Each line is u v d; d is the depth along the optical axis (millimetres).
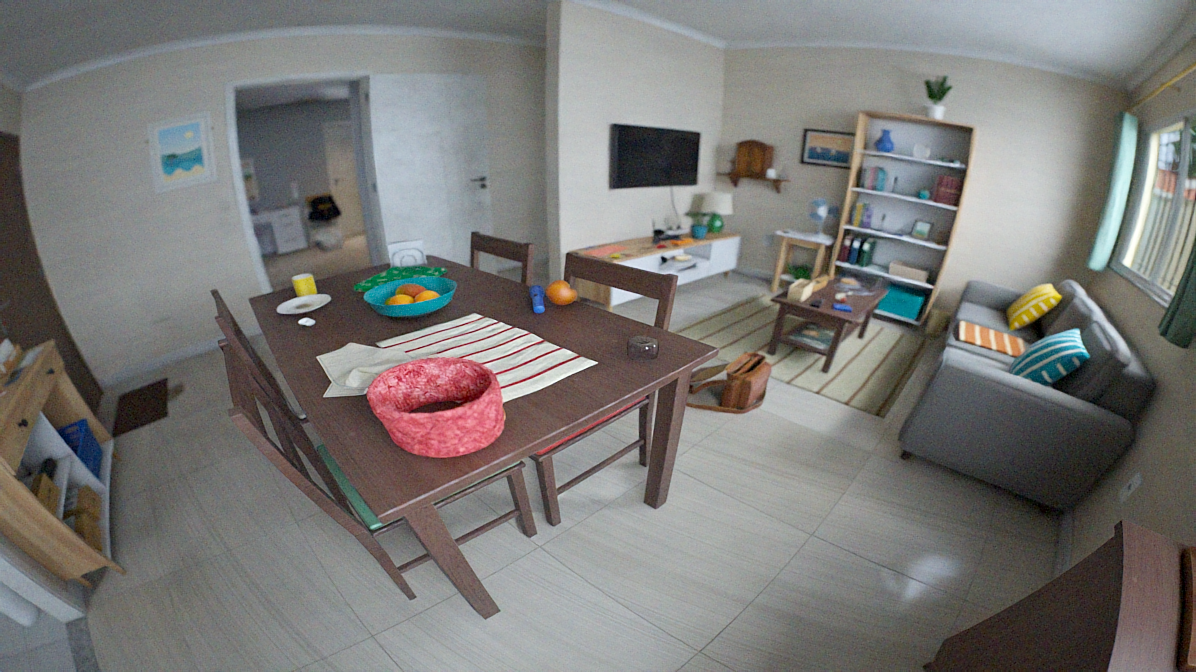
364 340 1055
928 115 2105
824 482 1499
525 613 998
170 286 2006
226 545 1041
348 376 853
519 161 3523
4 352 673
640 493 1473
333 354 977
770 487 1489
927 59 1991
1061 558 909
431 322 1166
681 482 1526
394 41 2212
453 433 634
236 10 1110
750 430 1815
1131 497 723
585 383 889
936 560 1085
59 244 1279
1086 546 814
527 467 1586
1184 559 239
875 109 2475
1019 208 2133
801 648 862
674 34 2505
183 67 1342
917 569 1066
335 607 923
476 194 3277
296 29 1675
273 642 748
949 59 1886
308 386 838
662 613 1010
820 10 1753
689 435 1786
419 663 799
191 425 1620
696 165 3299
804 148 2995
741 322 2902
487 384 756
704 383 1967
